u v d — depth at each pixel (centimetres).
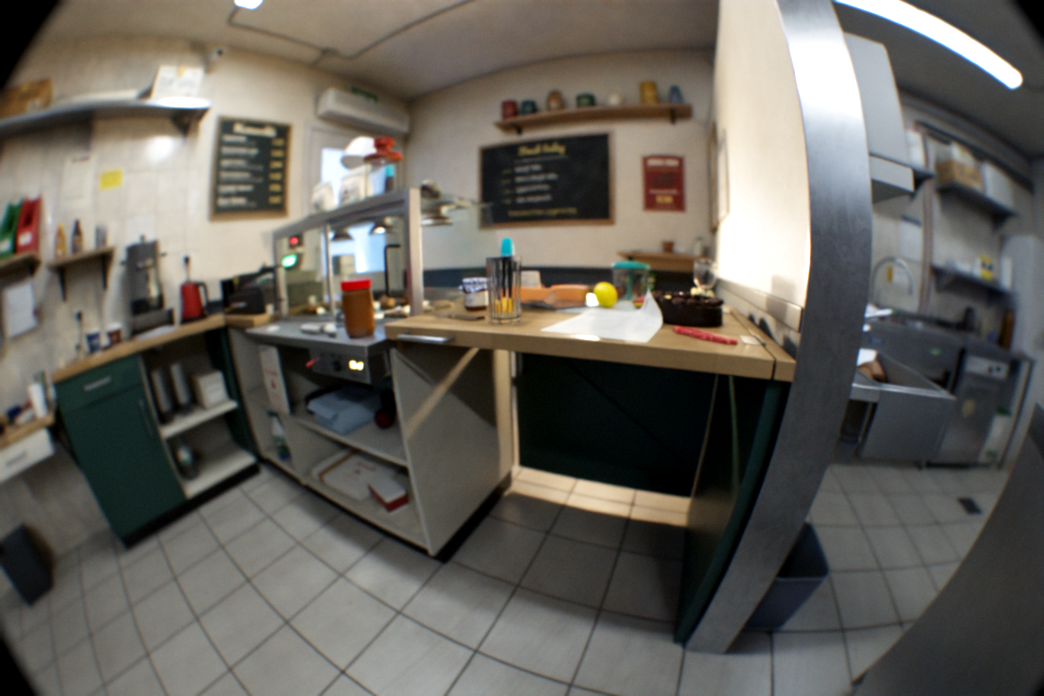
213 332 134.3
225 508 120.5
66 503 47.0
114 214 72.4
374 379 81.8
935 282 135.8
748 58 57.3
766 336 65.6
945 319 137.0
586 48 184.4
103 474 61.9
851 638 57.6
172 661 38.2
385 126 228.1
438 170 267.0
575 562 116.8
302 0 85.8
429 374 99.7
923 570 65.4
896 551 82.3
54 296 45.8
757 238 78.7
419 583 104.2
